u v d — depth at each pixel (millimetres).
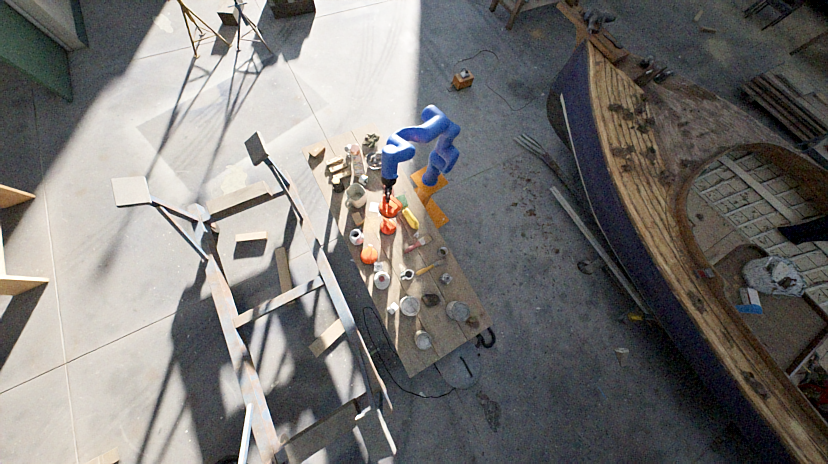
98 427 1707
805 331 1706
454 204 2533
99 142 2404
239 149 2517
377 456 1157
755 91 3405
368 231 1504
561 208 2633
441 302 1403
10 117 2406
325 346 1978
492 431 1909
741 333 1383
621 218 1688
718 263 1813
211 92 2719
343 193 1573
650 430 2010
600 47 1974
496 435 1903
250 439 1760
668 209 1587
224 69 2841
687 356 1618
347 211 1535
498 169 2726
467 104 3002
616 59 1918
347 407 1578
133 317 1943
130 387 1796
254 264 2158
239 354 1696
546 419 1969
